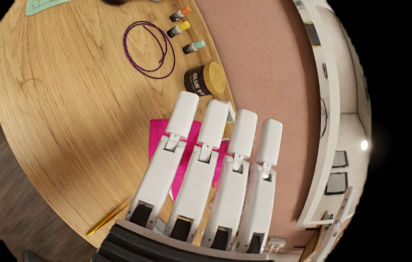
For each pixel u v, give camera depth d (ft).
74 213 0.631
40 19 0.449
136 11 0.898
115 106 0.830
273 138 0.270
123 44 0.841
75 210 0.638
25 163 0.480
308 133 1.047
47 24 0.495
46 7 0.441
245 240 0.187
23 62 0.445
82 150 0.698
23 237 1.493
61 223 2.402
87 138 0.719
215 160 0.272
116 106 0.834
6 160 1.681
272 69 1.040
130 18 0.870
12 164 1.791
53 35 0.541
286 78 0.992
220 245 0.185
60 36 0.573
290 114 1.113
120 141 0.850
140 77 0.944
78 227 0.631
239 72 1.258
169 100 1.115
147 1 0.960
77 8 0.602
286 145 1.273
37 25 0.448
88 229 0.670
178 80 1.184
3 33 0.248
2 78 0.358
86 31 0.675
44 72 0.544
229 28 1.078
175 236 0.195
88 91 0.720
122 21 0.830
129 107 0.892
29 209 1.909
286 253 2.015
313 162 1.099
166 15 1.104
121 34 0.835
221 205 0.223
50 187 0.562
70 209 0.620
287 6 0.620
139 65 0.937
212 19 1.116
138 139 0.933
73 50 0.640
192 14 1.147
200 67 1.127
